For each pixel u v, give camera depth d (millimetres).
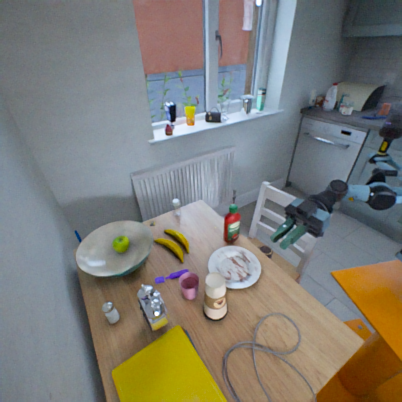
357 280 858
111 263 912
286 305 748
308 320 706
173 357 617
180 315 735
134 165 1534
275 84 1919
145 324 716
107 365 629
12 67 988
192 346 638
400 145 1637
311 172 2318
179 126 1718
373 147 1779
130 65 1222
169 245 953
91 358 711
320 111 2042
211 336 680
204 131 1655
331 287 1613
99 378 707
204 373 585
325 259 1816
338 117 1884
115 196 1577
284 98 1965
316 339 661
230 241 982
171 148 1619
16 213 578
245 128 1901
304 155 2318
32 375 350
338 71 2165
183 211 1184
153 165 1612
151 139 1503
